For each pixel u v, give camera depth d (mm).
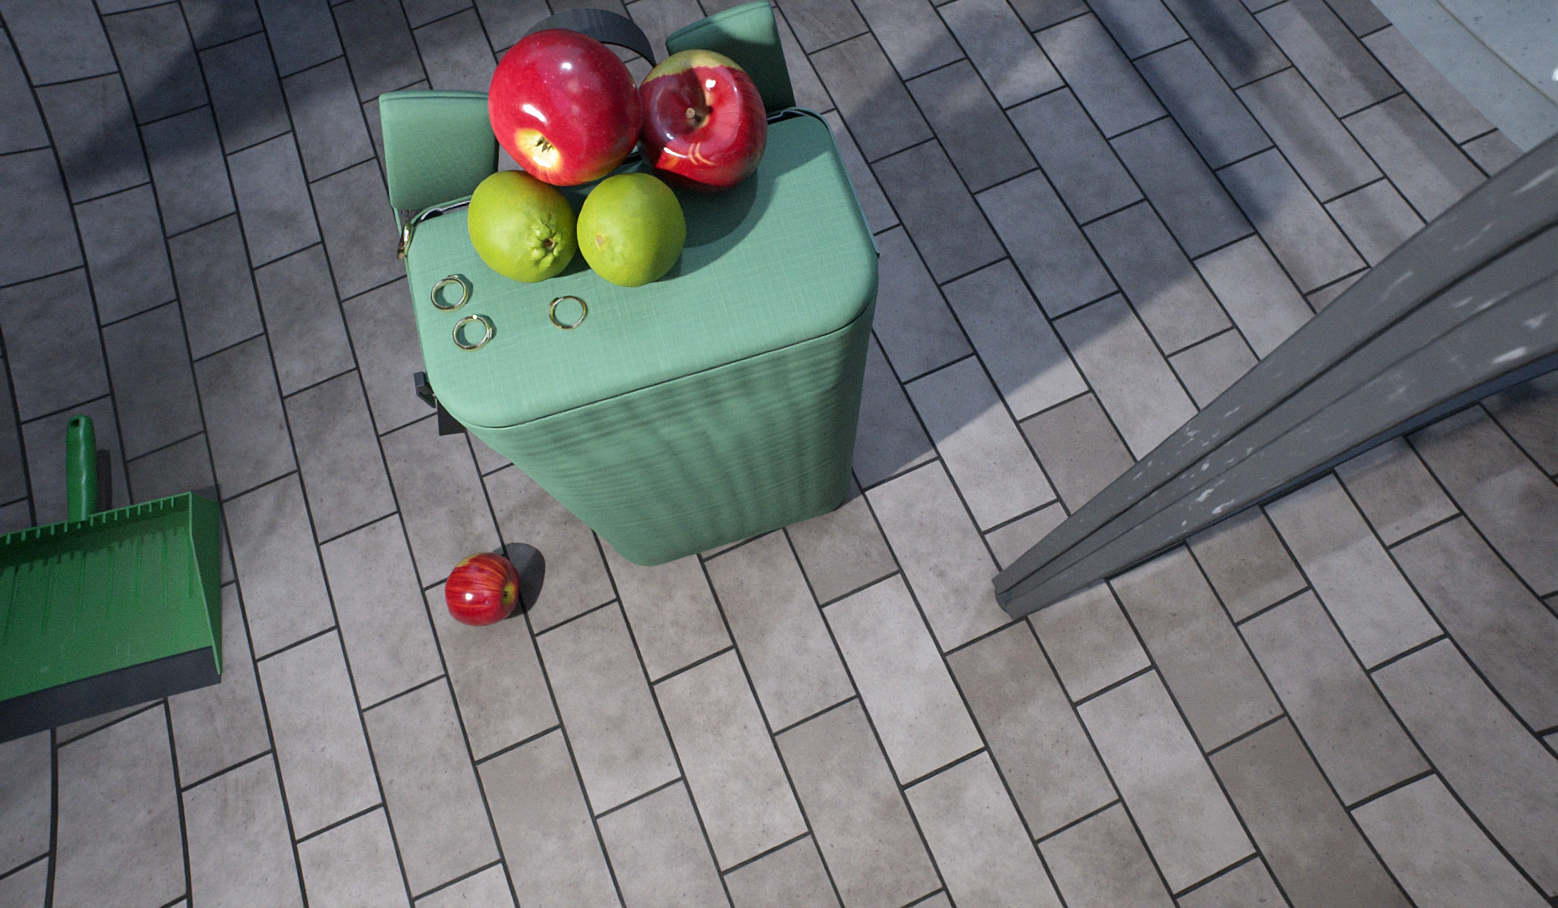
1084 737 864
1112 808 841
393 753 884
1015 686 883
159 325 1067
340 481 987
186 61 1209
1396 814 830
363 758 883
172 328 1064
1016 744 865
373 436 1004
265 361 1043
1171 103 1120
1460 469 941
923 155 1107
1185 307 1020
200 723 901
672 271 494
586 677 903
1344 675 873
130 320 1070
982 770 858
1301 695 869
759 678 896
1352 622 891
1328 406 324
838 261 496
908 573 926
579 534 955
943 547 935
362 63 1196
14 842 875
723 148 459
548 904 831
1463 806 832
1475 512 925
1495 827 827
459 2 1227
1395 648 880
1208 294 1025
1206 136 1101
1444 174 1068
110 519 953
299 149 1150
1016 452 968
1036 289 1036
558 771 873
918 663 895
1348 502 934
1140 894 814
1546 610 890
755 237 501
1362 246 1039
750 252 497
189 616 937
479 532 960
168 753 892
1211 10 1171
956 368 1005
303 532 968
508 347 484
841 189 514
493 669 909
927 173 1097
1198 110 1115
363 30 1217
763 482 714
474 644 919
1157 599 907
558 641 917
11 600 951
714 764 869
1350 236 1044
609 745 879
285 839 859
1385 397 294
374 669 914
